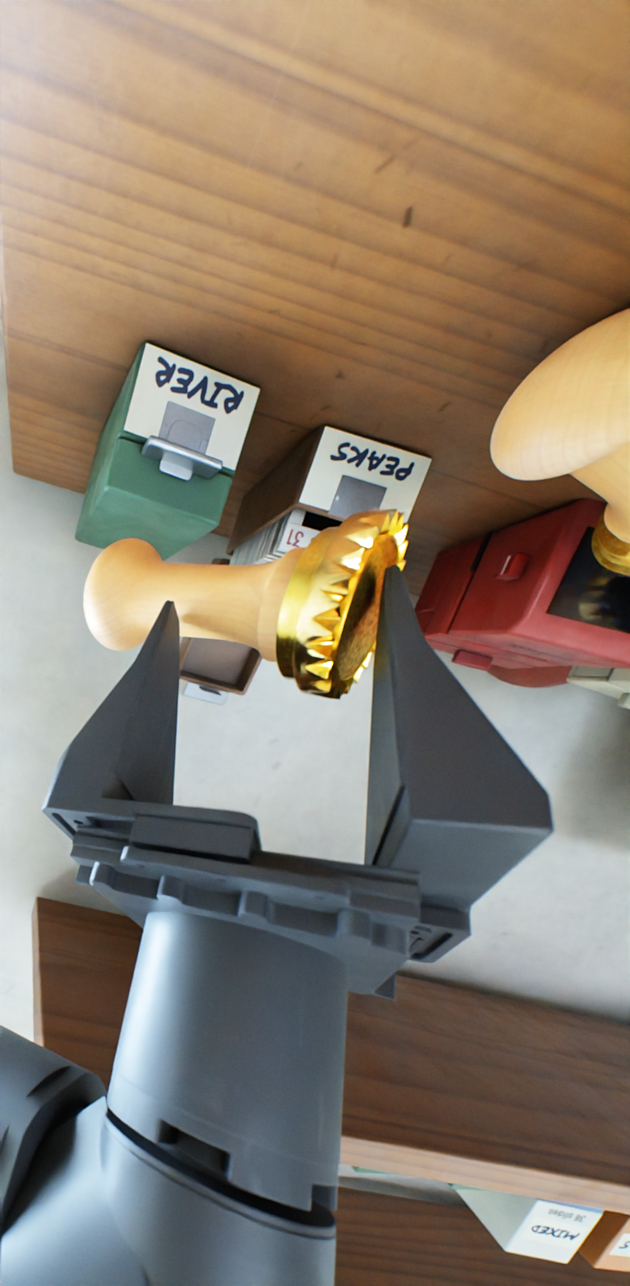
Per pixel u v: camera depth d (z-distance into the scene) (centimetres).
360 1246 48.8
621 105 9.7
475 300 14.3
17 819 44.1
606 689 30.3
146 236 15.0
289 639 12.7
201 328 17.9
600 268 12.6
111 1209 10.2
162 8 10.0
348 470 21.6
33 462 32.7
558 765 44.6
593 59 9.2
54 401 25.0
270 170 12.4
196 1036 10.7
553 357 14.2
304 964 10.9
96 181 13.7
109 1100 12.0
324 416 20.8
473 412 18.5
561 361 13.8
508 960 49.9
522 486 22.0
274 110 11.2
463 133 10.7
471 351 15.9
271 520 24.3
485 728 9.1
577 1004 51.7
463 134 10.7
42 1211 11.2
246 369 19.3
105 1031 28.8
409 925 9.2
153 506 21.0
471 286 13.9
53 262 16.8
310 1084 10.0
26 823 44.2
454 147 11.0
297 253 14.3
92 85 11.6
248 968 10.9
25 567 38.6
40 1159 12.5
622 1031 48.6
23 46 11.2
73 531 38.1
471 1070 34.8
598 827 46.4
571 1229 34.7
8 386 24.8
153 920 13.4
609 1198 27.6
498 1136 28.7
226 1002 10.7
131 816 11.9
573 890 48.1
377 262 13.9
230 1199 9.1
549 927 49.1
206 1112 9.9
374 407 19.6
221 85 11.0
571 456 13.9
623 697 29.9
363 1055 33.2
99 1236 9.9
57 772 13.8
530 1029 43.7
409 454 21.5
